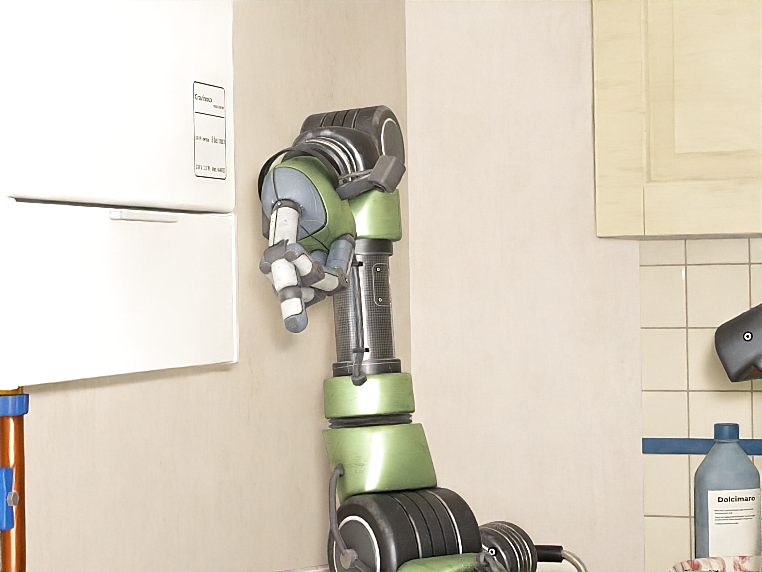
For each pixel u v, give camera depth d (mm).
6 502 1583
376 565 1474
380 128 1550
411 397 1555
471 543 1504
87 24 1399
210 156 1606
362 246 1549
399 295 3031
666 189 2608
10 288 1287
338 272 1421
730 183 2579
